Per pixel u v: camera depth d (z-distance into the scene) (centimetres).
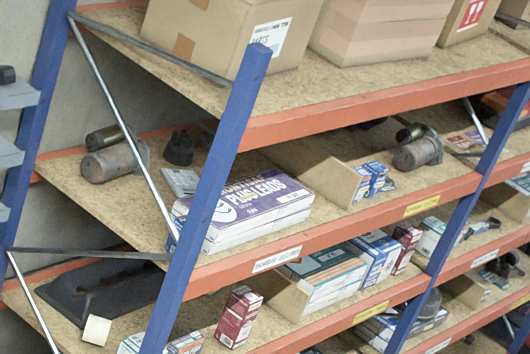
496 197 467.0
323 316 361.3
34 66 282.4
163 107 332.7
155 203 298.9
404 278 397.5
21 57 277.2
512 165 398.5
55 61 278.3
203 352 325.8
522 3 374.5
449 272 415.7
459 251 427.3
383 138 380.7
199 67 252.0
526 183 484.4
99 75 270.4
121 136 302.4
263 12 260.6
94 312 320.1
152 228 288.5
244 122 250.0
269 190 307.6
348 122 287.1
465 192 379.1
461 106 428.1
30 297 306.4
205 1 260.4
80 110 305.6
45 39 275.4
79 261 342.8
